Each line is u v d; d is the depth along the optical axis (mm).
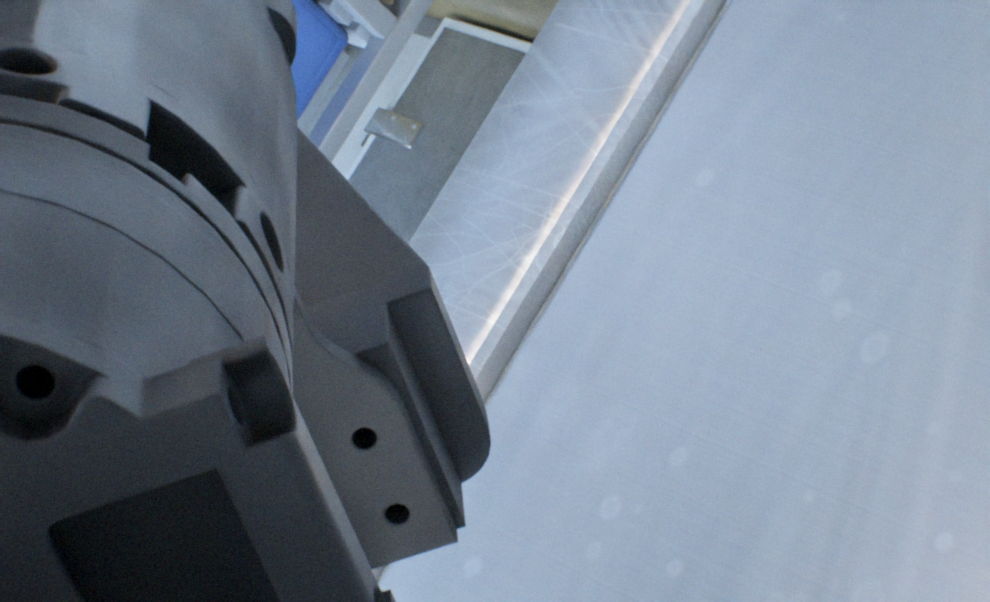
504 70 4934
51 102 218
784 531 635
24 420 180
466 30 5047
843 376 647
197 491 188
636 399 680
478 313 730
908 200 662
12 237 190
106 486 180
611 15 757
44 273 187
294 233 252
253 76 253
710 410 665
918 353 638
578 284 710
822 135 688
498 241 739
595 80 748
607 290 704
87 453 178
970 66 671
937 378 631
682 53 743
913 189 663
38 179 200
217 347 197
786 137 694
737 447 655
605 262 709
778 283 673
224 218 218
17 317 180
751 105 707
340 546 184
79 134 210
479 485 696
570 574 665
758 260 680
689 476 659
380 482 314
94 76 222
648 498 663
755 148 699
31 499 180
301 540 183
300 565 184
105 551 190
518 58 4929
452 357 322
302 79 3435
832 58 699
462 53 5021
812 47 704
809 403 649
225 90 241
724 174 700
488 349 725
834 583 620
